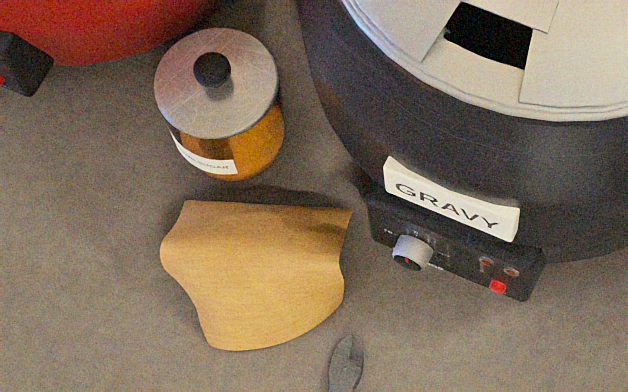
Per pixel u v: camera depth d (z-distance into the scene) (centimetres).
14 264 108.5
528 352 106.0
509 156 85.7
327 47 90.1
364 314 107.1
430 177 90.2
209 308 104.0
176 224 106.5
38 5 98.6
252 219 105.2
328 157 112.0
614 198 89.0
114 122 113.1
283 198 110.6
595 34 81.9
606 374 105.4
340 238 104.9
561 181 87.1
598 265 108.7
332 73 90.9
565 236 94.1
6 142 112.3
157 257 108.7
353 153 97.7
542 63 81.7
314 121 113.2
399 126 88.1
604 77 81.7
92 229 109.6
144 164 111.7
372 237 103.6
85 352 105.8
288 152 112.1
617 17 82.2
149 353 105.8
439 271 108.4
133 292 107.6
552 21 82.1
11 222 109.8
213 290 103.1
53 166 111.6
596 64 81.7
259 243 102.9
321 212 107.3
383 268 108.5
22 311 107.0
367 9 83.9
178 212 110.1
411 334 106.5
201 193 110.8
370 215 99.3
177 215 110.1
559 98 81.6
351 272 108.4
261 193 110.8
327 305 105.2
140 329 106.5
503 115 82.7
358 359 105.0
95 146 112.2
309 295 103.3
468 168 87.7
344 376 104.0
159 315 107.0
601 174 86.8
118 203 110.4
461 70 82.8
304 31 93.4
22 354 105.8
